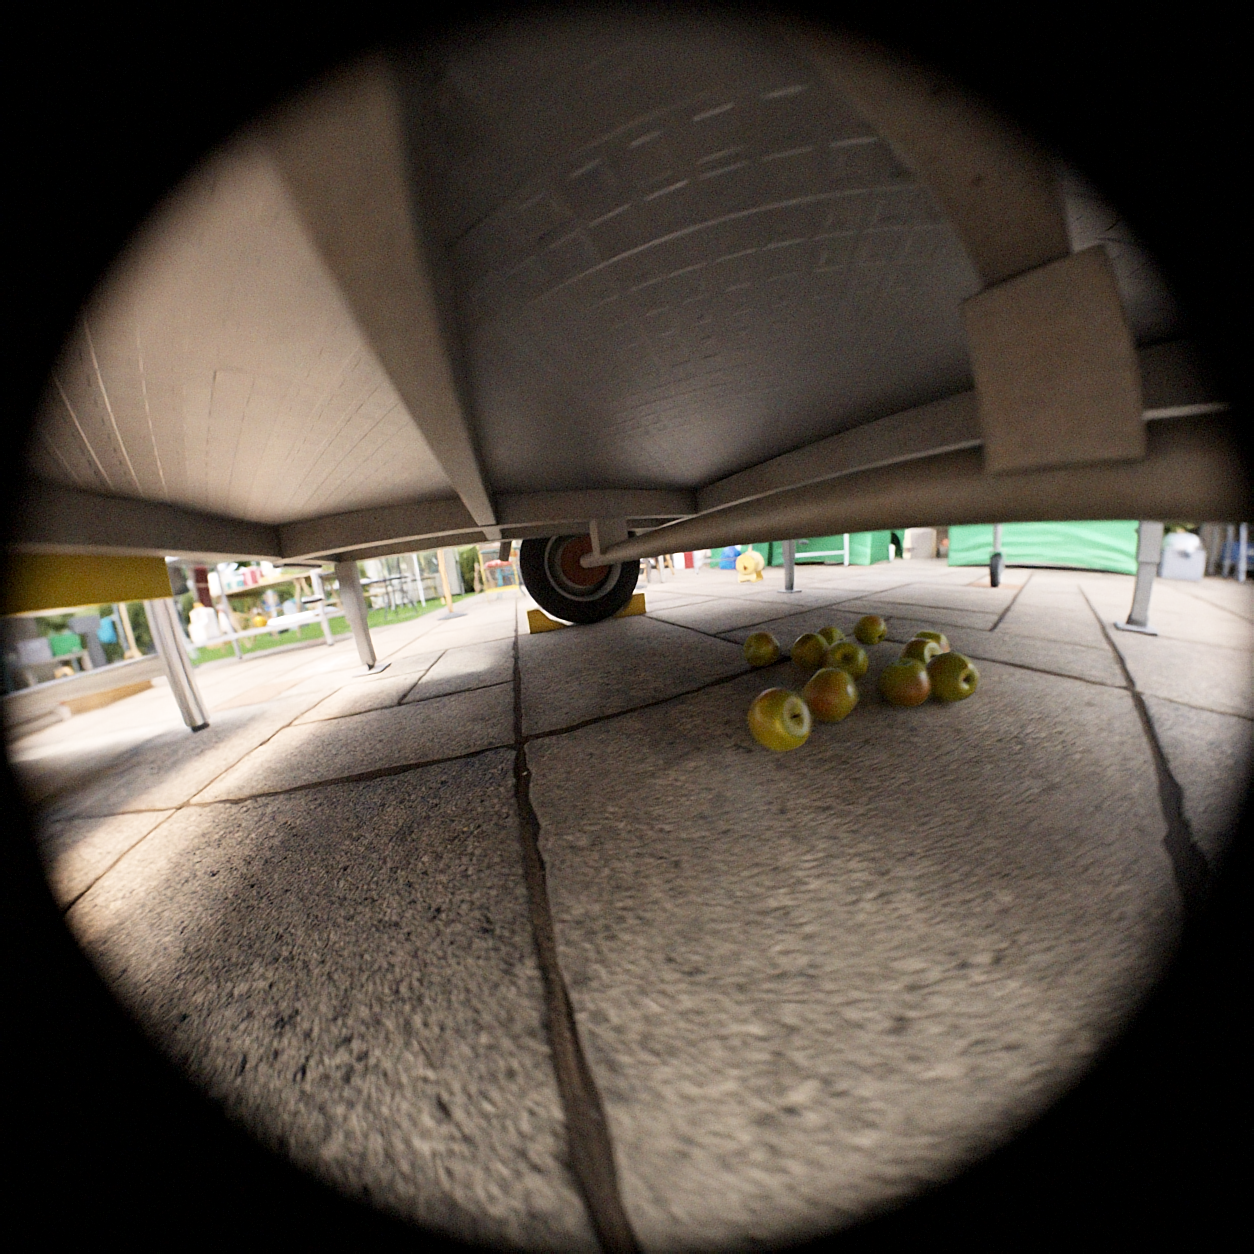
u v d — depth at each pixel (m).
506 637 1.224
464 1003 0.110
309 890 0.162
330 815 0.255
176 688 0.393
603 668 0.713
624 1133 0.055
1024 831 0.140
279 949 0.107
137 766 0.250
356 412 0.260
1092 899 0.070
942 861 0.152
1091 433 0.062
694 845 0.226
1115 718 0.184
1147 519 0.057
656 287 0.184
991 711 0.296
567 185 0.095
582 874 0.208
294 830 0.223
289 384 0.176
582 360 0.275
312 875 0.177
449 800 0.298
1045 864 0.109
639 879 0.200
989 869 0.129
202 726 0.438
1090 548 1.262
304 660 1.242
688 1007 0.111
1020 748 0.220
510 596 4.468
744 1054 0.083
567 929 0.163
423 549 0.916
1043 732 0.225
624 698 0.536
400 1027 0.089
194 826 0.183
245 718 0.517
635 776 0.326
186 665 0.420
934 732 0.295
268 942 0.108
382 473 0.443
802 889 0.169
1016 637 0.507
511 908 0.178
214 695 0.721
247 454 0.238
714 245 0.143
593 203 0.109
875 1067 0.060
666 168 0.089
